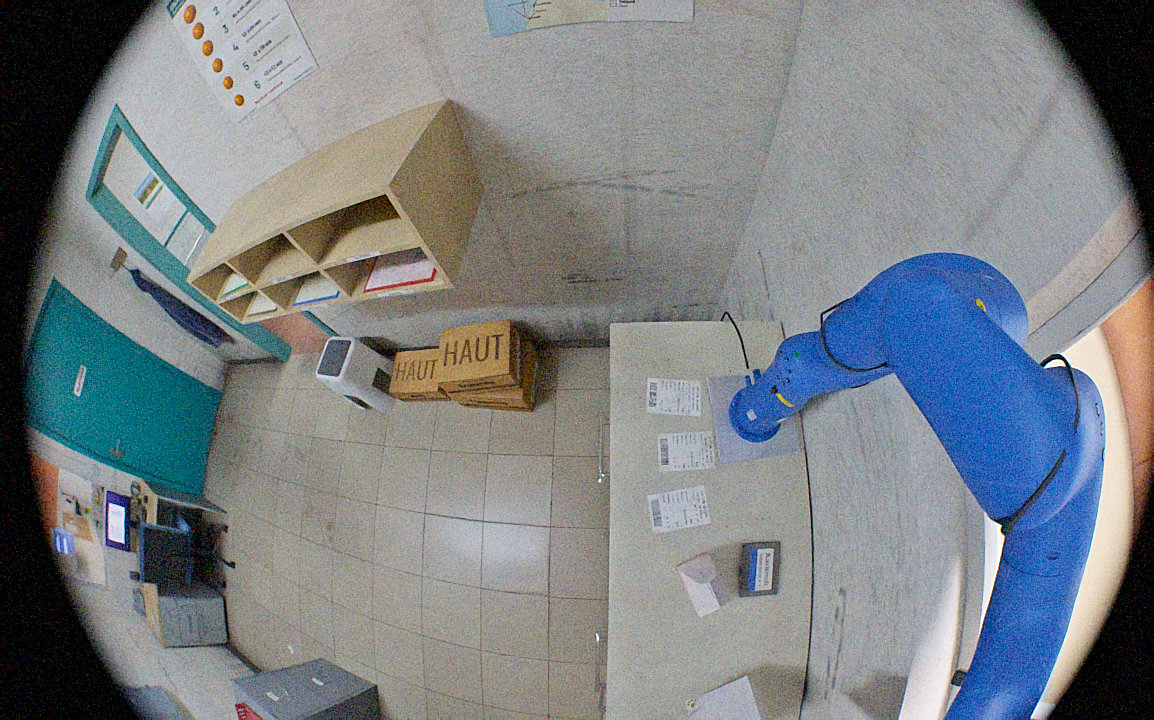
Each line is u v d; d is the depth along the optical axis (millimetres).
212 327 1411
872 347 280
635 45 515
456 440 1663
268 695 573
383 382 1842
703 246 1101
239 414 1884
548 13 444
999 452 85
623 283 1313
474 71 558
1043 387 62
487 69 558
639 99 641
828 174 496
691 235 1057
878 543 379
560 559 1397
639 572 605
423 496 1556
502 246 1122
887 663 259
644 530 639
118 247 518
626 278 1284
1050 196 80
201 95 304
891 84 252
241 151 547
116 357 795
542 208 971
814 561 569
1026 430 69
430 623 1285
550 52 533
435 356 1698
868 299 267
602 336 1705
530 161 812
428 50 487
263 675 688
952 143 193
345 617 1280
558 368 1770
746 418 645
